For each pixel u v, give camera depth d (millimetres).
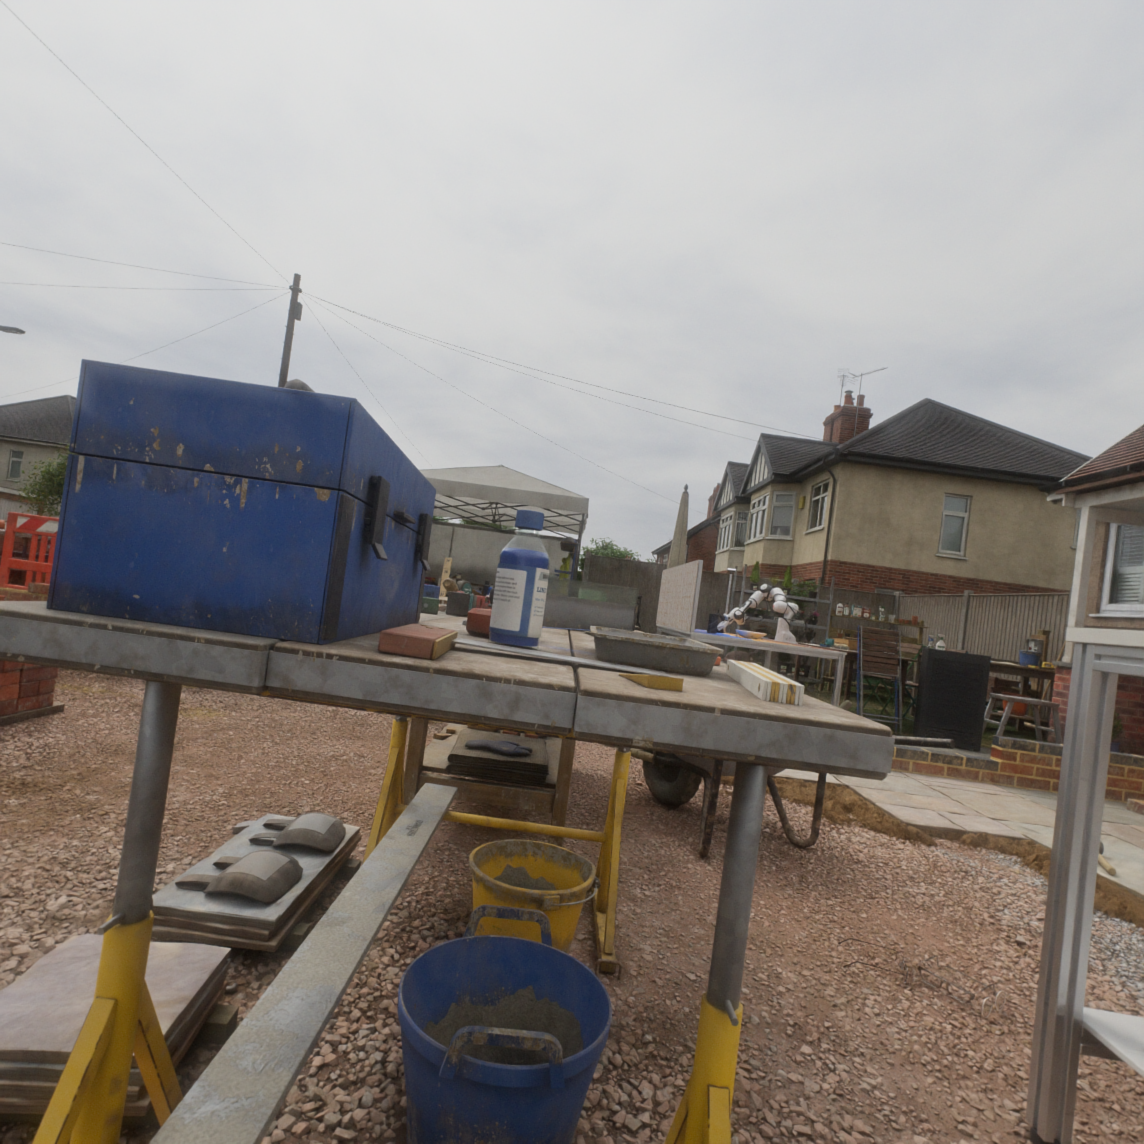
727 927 651
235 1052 788
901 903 2171
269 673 473
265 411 499
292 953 1440
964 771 4179
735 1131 1112
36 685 2972
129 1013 665
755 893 2098
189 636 465
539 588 716
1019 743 4177
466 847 2166
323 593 499
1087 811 1175
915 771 4184
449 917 1691
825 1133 1128
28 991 1041
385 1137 1005
